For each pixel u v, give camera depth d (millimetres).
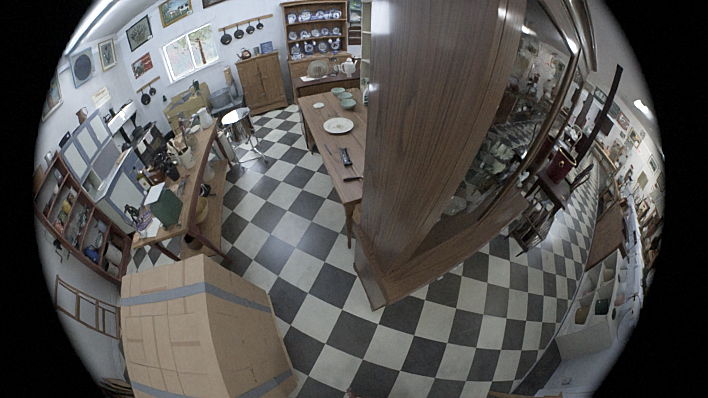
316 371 947
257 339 742
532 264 1327
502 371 725
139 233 791
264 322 944
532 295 1113
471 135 233
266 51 2561
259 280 1398
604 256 697
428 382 838
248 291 950
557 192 1190
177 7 1222
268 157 2425
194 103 2454
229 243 1606
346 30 2794
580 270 1053
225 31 2133
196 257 631
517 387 538
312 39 2923
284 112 3289
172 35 1574
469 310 1179
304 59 2847
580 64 191
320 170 2240
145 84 1847
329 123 1448
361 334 1146
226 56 2499
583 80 291
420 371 912
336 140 1323
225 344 479
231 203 1924
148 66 1656
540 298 1061
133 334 289
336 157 1199
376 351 1054
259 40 2568
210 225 1483
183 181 1089
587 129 1918
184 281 551
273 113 3295
